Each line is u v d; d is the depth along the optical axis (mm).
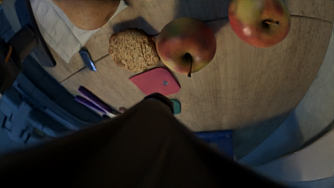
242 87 194
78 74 231
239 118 288
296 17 72
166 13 118
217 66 169
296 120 210
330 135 58
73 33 143
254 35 73
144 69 179
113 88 256
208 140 401
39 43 142
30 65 914
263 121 288
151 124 51
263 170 350
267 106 227
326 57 79
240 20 72
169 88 223
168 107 83
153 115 57
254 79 173
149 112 59
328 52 69
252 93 202
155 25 132
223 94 219
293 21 78
